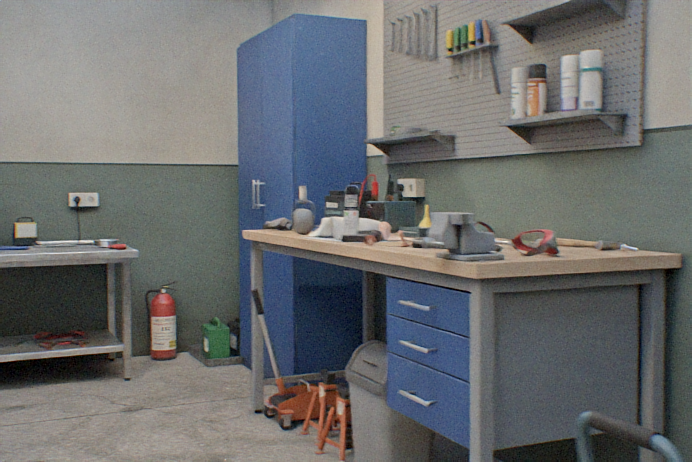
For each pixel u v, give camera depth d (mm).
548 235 2243
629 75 2485
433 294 2331
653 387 2359
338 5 4500
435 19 3514
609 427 1378
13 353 4338
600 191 2642
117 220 5141
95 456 3267
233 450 3325
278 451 3308
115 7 5080
